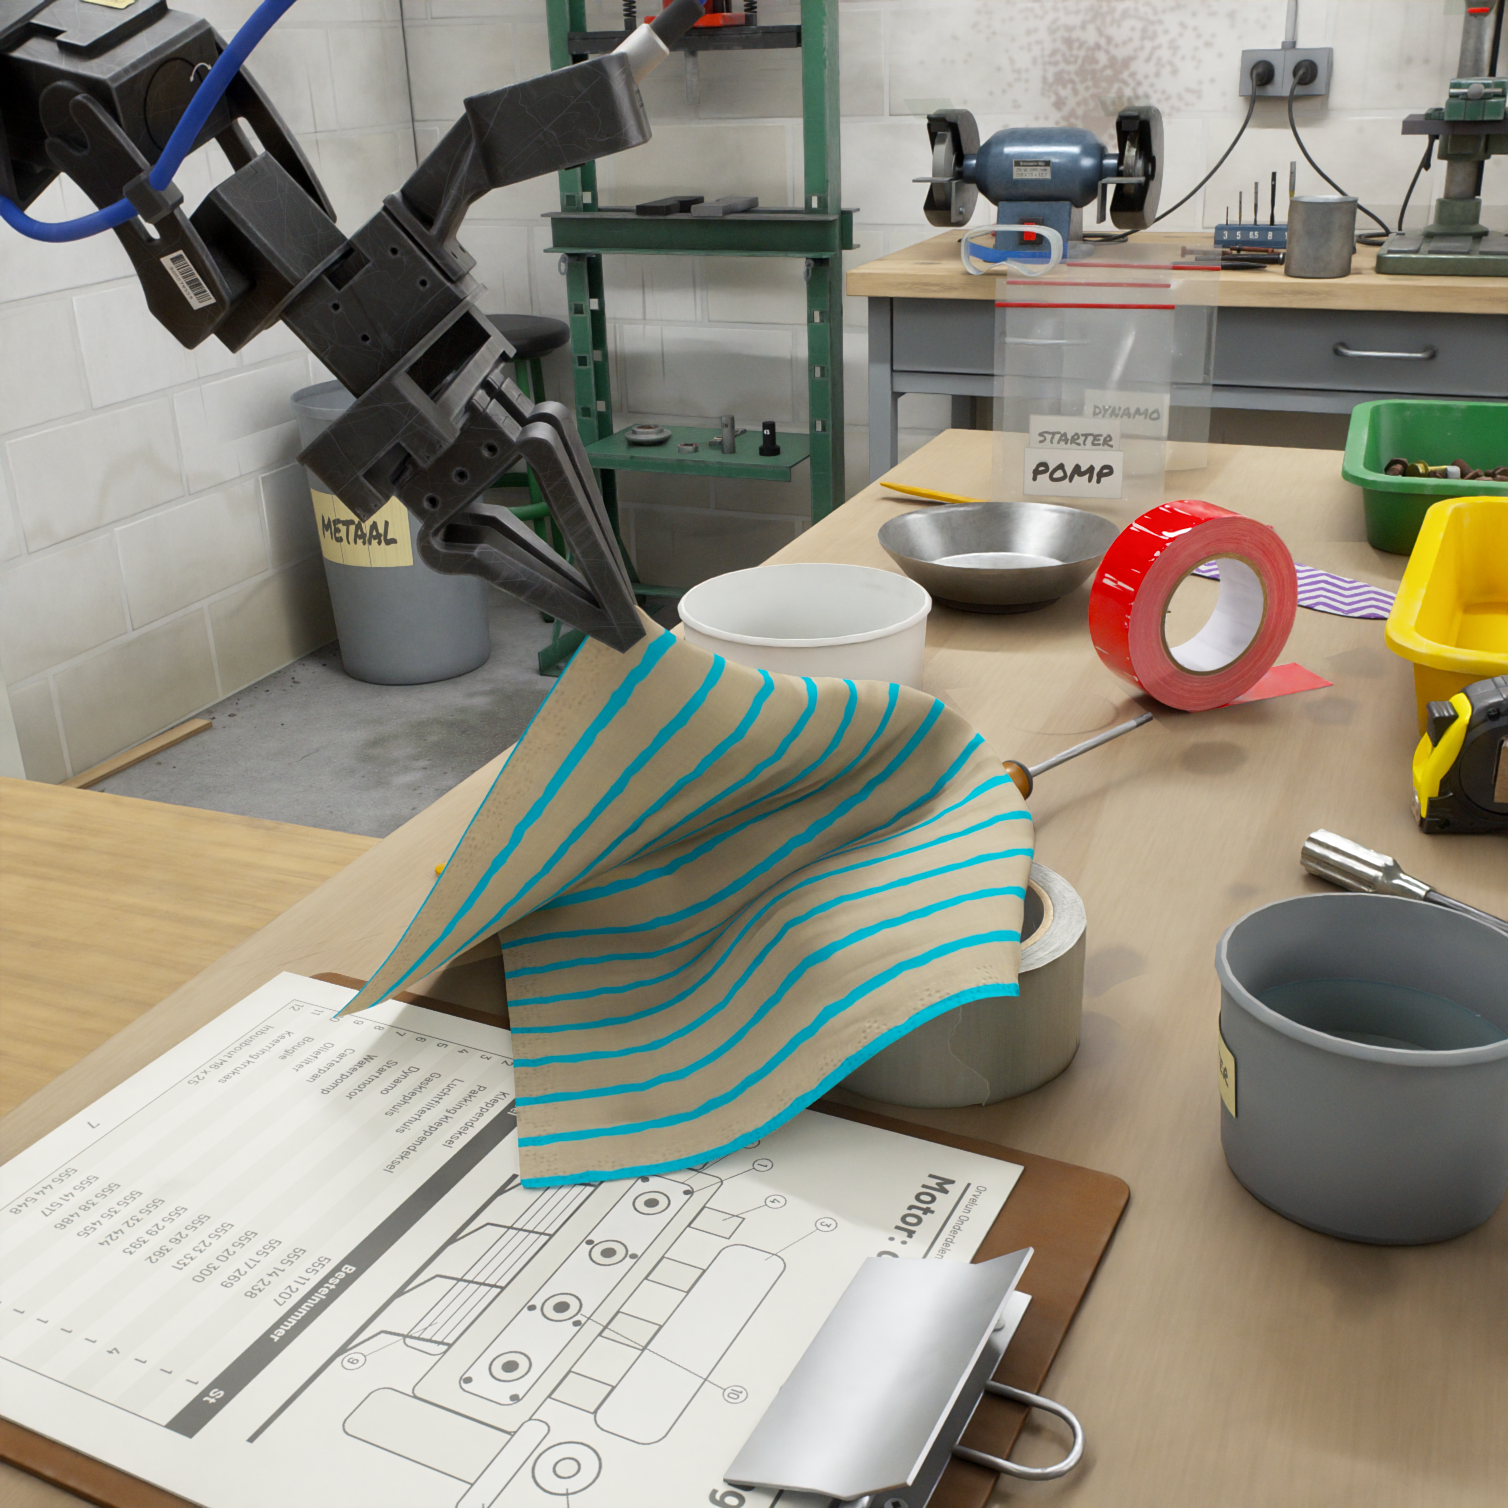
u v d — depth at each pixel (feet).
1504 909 2.231
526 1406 1.459
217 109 1.648
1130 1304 1.571
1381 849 2.400
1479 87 7.811
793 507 11.958
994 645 3.229
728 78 11.004
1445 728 2.397
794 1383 1.465
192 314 1.639
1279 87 9.632
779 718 1.957
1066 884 1.996
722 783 1.996
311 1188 1.746
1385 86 9.582
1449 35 9.371
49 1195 1.748
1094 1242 1.637
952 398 11.001
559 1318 1.558
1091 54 10.105
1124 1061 1.935
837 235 9.962
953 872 1.925
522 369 11.473
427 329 1.645
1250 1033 1.633
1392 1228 1.618
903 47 10.513
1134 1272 1.611
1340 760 2.687
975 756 2.127
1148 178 9.274
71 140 1.564
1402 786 2.591
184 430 10.252
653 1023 1.996
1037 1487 1.379
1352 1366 1.491
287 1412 1.462
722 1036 1.902
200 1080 1.934
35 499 9.254
